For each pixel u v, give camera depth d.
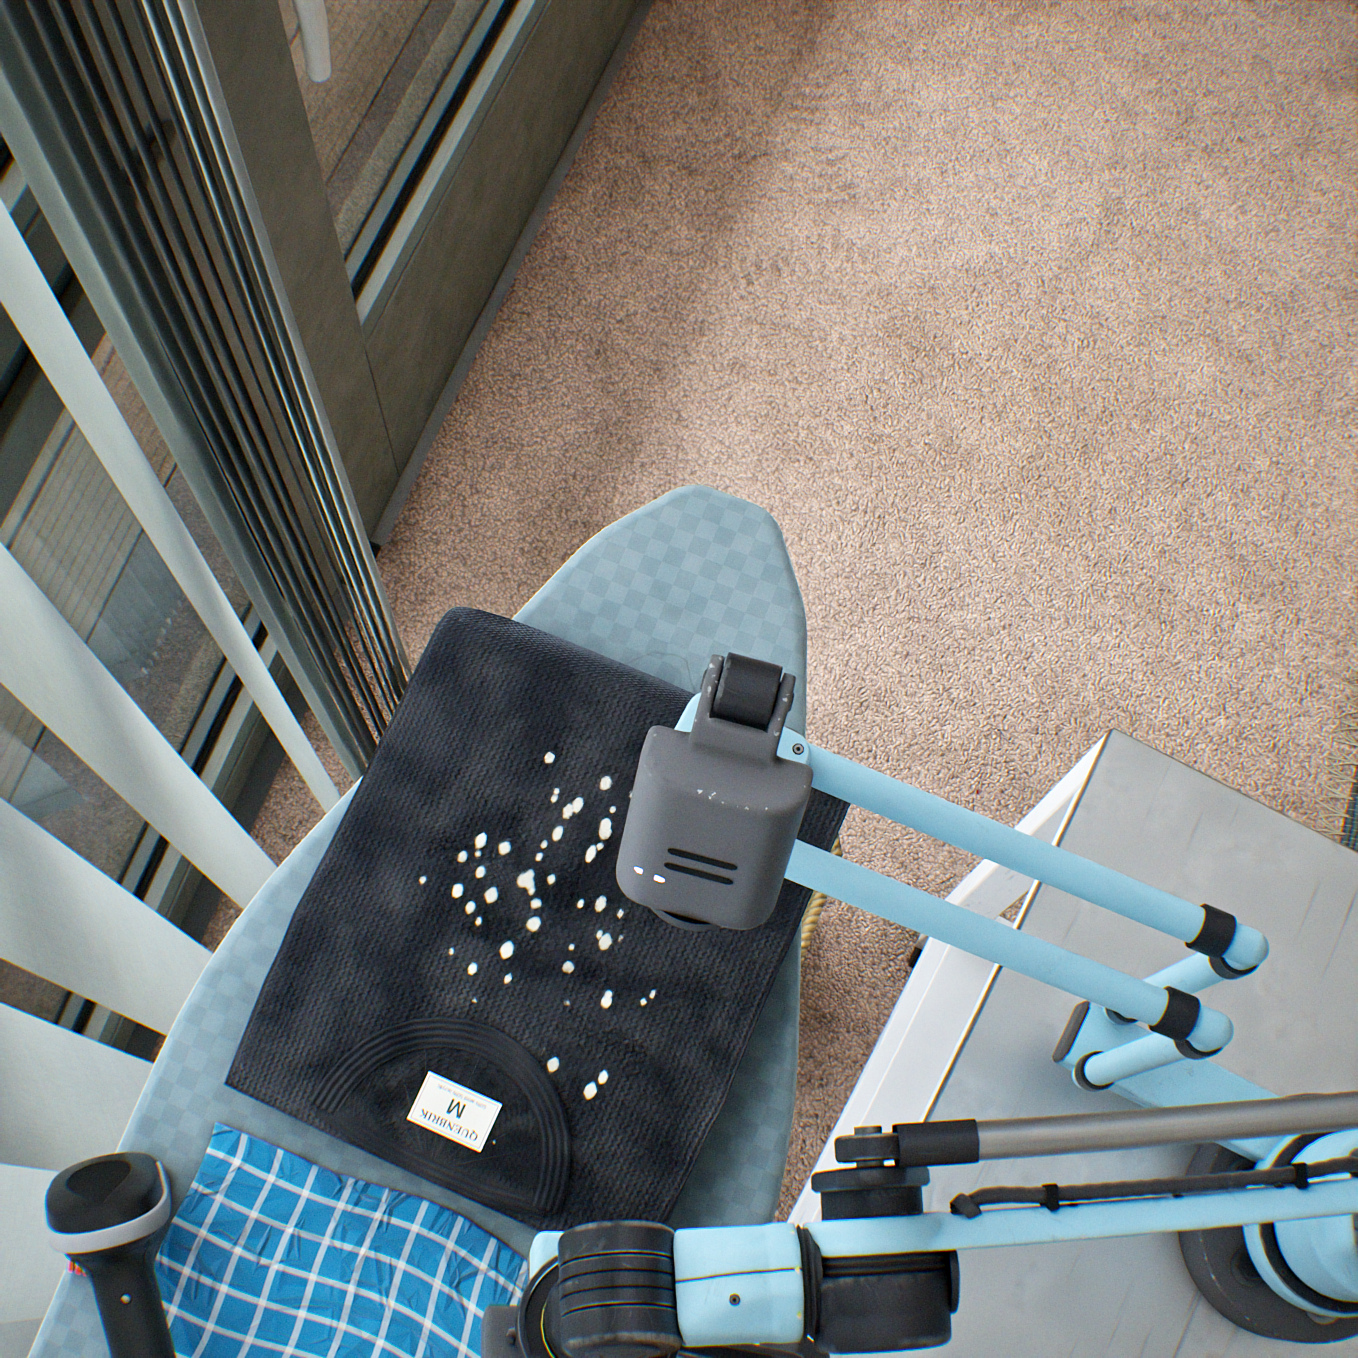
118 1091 1.469
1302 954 1.203
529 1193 1.038
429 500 2.154
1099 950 1.199
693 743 0.699
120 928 1.319
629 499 2.162
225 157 0.993
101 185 0.813
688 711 0.835
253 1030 1.067
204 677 1.953
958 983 1.793
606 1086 1.059
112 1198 0.991
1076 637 2.135
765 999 1.085
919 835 2.062
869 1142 0.670
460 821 1.100
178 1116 1.094
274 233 1.466
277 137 1.391
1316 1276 1.011
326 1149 1.092
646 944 1.084
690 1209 1.091
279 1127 1.095
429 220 1.871
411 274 1.875
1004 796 2.078
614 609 1.196
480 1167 1.041
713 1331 0.684
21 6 0.684
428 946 1.079
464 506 2.152
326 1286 1.067
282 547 1.301
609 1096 1.057
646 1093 1.061
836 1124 1.791
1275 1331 1.088
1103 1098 1.171
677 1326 0.687
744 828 0.687
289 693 2.081
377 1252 1.075
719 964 1.086
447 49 1.917
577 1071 1.061
